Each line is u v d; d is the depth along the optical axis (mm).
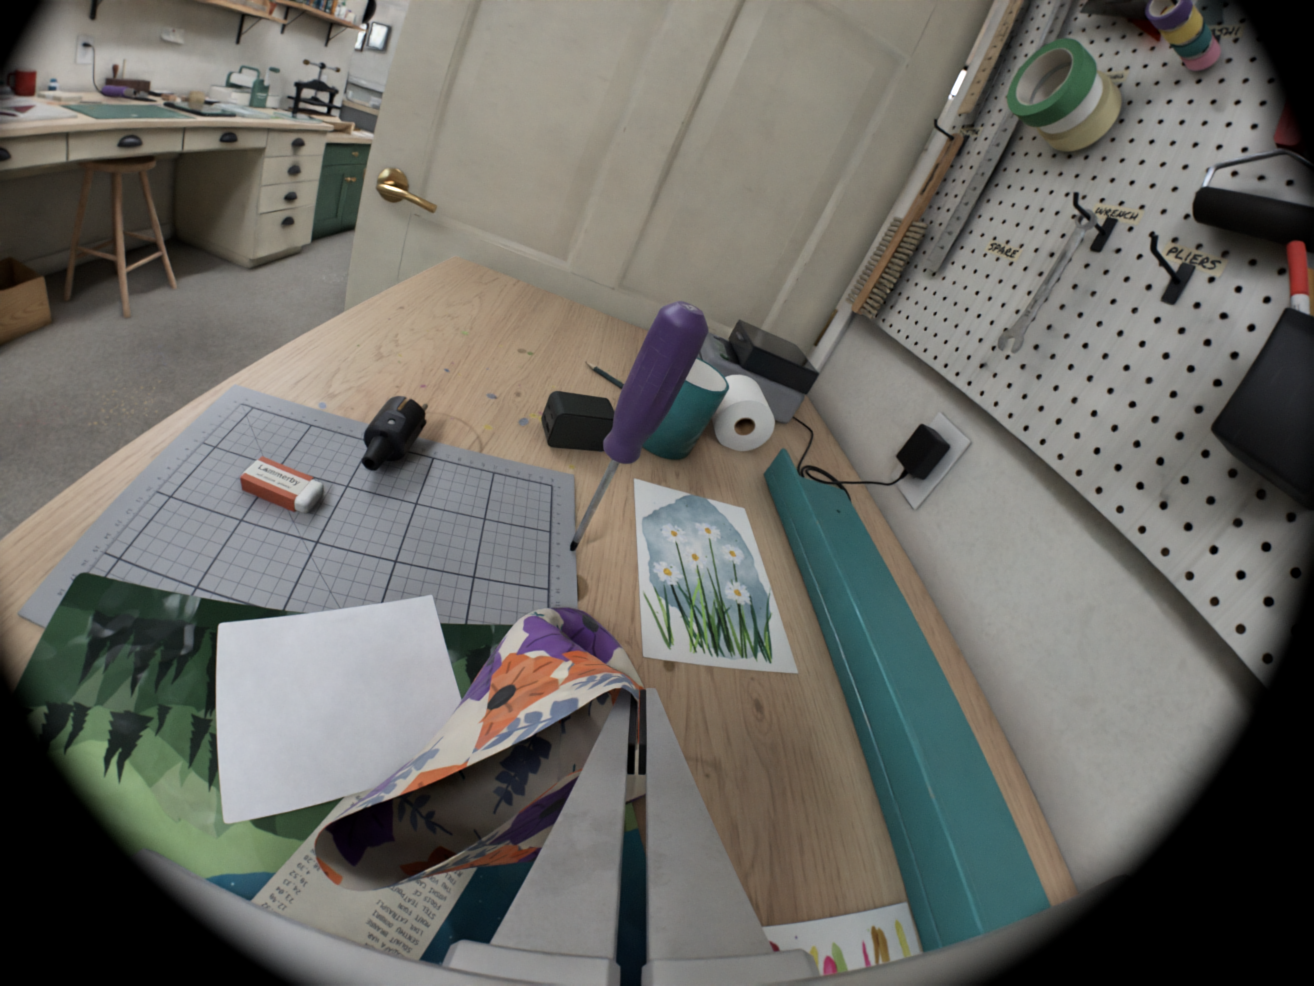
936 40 630
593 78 676
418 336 474
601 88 684
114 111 961
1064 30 408
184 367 1240
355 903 99
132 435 939
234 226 1823
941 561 435
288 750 135
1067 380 342
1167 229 266
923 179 672
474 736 116
